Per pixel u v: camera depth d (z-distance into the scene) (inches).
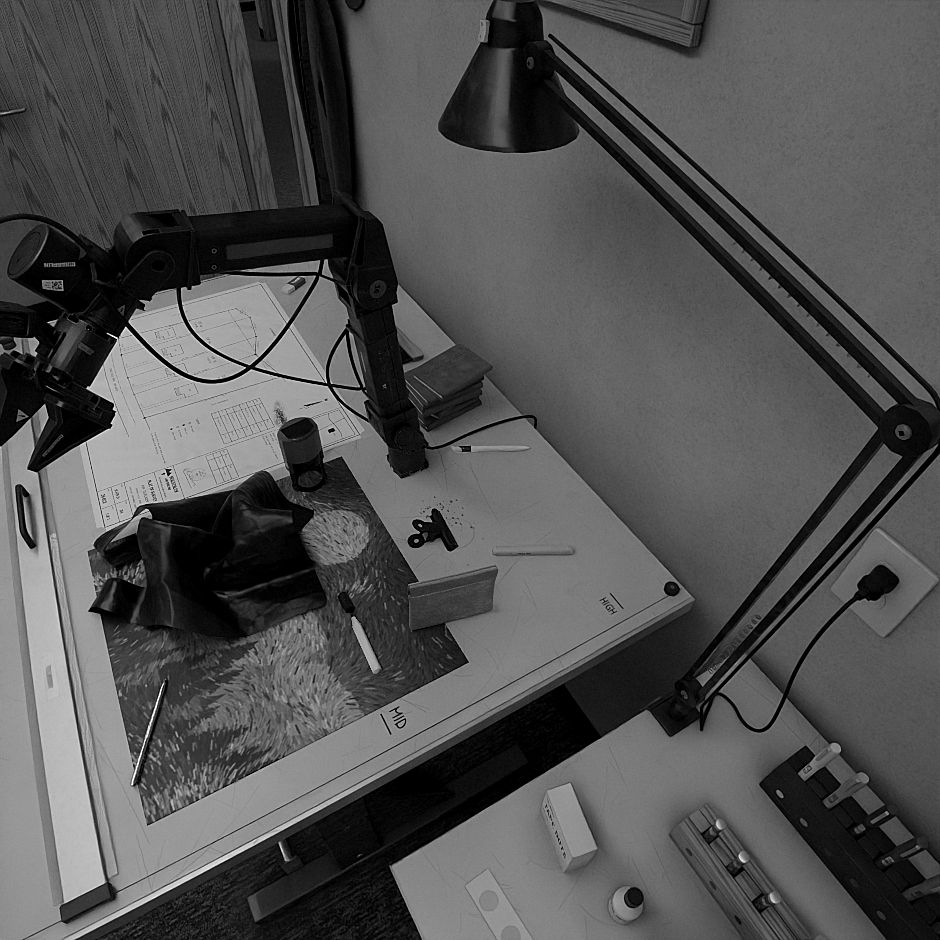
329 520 39.52
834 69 22.22
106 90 95.80
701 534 38.61
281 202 155.32
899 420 17.71
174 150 106.17
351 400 47.45
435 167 51.32
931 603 26.50
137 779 28.68
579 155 35.93
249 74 105.81
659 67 28.89
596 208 36.34
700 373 33.89
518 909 28.89
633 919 27.55
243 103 107.88
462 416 46.39
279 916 55.74
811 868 30.02
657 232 32.90
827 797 29.88
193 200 112.94
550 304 44.05
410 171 55.56
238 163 112.76
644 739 34.41
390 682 32.36
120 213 108.17
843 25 21.37
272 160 173.90
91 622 34.45
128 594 34.80
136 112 99.77
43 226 23.20
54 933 24.60
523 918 28.64
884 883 27.49
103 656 33.09
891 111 21.11
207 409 46.56
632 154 32.40
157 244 24.53
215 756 29.64
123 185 105.62
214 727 30.59
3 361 25.73
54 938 24.48
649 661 49.64
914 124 20.64
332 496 40.87
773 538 33.45
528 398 51.69
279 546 34.62
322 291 57.81
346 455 43.53
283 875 58.02
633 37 29.51
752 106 25.61
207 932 54.70
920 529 25.81
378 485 41.69
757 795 32.39
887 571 27.39
